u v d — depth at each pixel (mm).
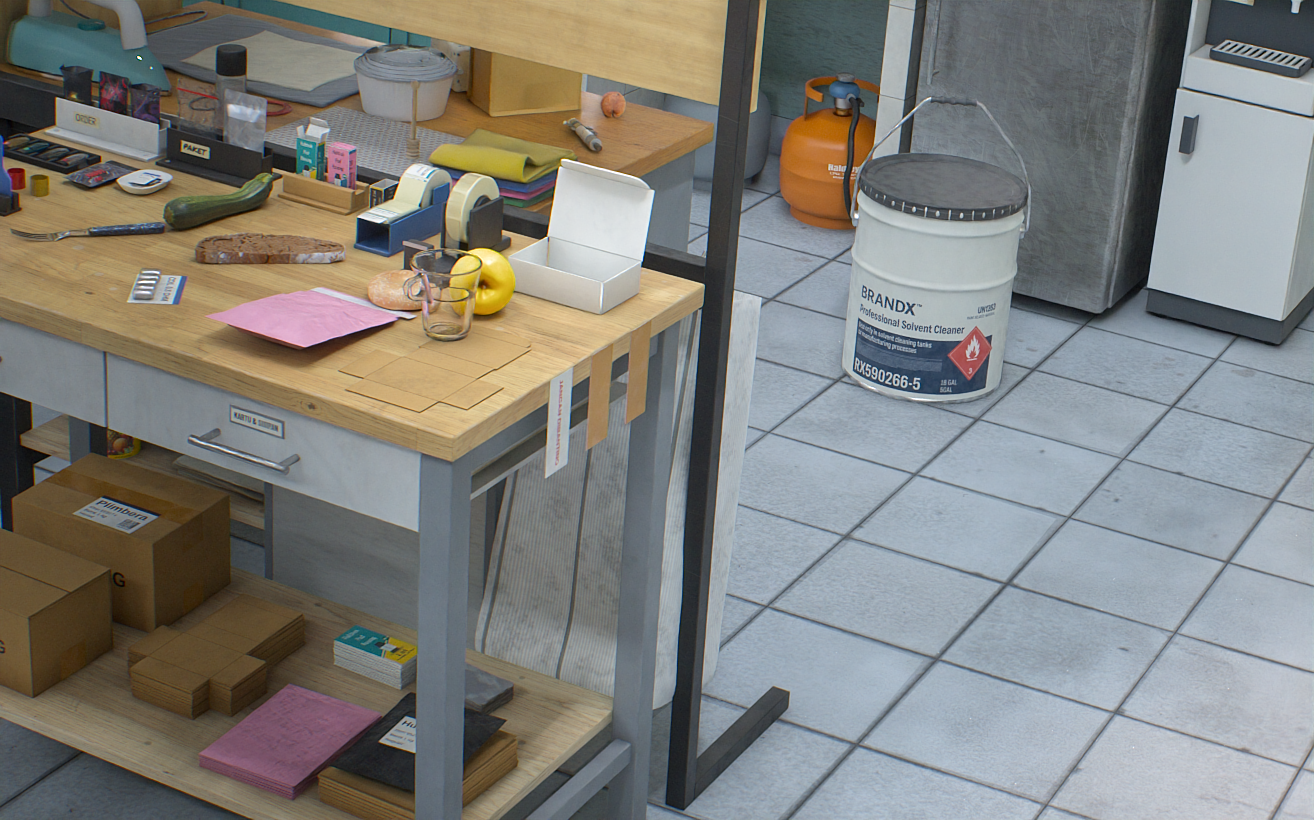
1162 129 5309
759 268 5297
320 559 3484
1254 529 4425
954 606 3997
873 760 3525
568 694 3195
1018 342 5106
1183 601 4125
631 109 3671
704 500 3160
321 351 2650
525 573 3242
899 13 5169
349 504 2618
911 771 3512
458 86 3630
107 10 3689
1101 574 4177
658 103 5840
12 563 3046
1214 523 4425
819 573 4037
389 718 2958
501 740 2986
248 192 3000
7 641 2960
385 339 2705
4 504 3684
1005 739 3632
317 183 3054
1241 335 5322
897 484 4394
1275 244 5174
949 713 3679
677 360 3140
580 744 3106
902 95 5225
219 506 3255
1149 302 5335
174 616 3201
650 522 3061
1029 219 5192
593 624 3225
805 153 5513
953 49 5131
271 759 2907
